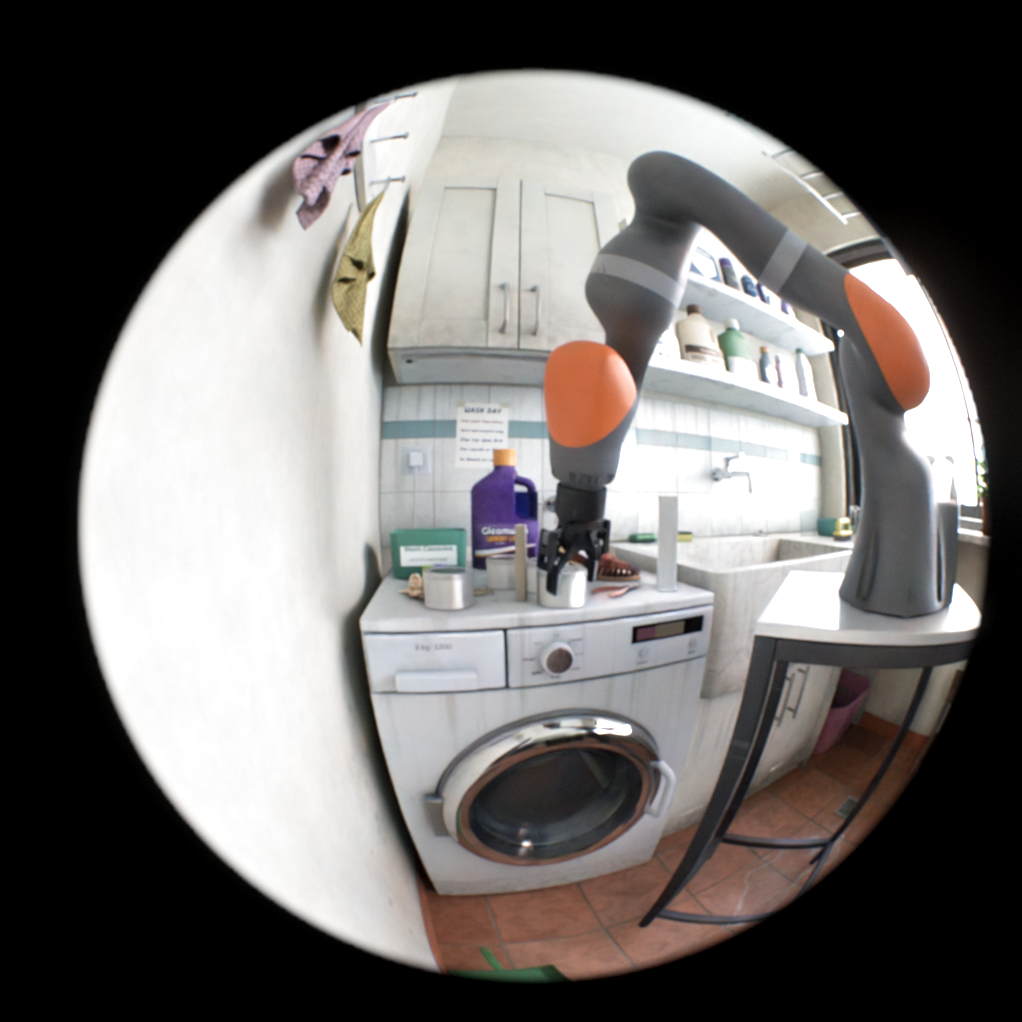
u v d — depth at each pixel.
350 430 0.685
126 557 0.090
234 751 0.165
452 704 0.577
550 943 0.411
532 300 0.854
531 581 0.728
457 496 1.143
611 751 0.610
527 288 0.848
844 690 1.187
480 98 0.641
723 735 0.806
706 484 1.339
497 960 0.300
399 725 0.558
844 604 0.390
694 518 1.334
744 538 1.310
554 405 0.525
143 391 0.091
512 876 0.633
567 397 0.507
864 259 0.794
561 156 1.124
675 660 0.663
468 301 0.826
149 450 0.111
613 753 0.619
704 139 0.793
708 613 0.673
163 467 0.130
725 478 1.310
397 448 1.093
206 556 0.190
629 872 0.709
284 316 0.283
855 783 0.684
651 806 0.697
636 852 0.715
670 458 1.297
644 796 0.635
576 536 0.595
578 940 0.418
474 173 1.052
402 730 0.560
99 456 0.055
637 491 1.275
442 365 0.951
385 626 0.545
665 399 1.289
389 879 0.402
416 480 1.112
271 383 0.291
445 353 0.863
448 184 0.763
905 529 0.299
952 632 0.166
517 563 0.660
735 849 0.682
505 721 0.599
